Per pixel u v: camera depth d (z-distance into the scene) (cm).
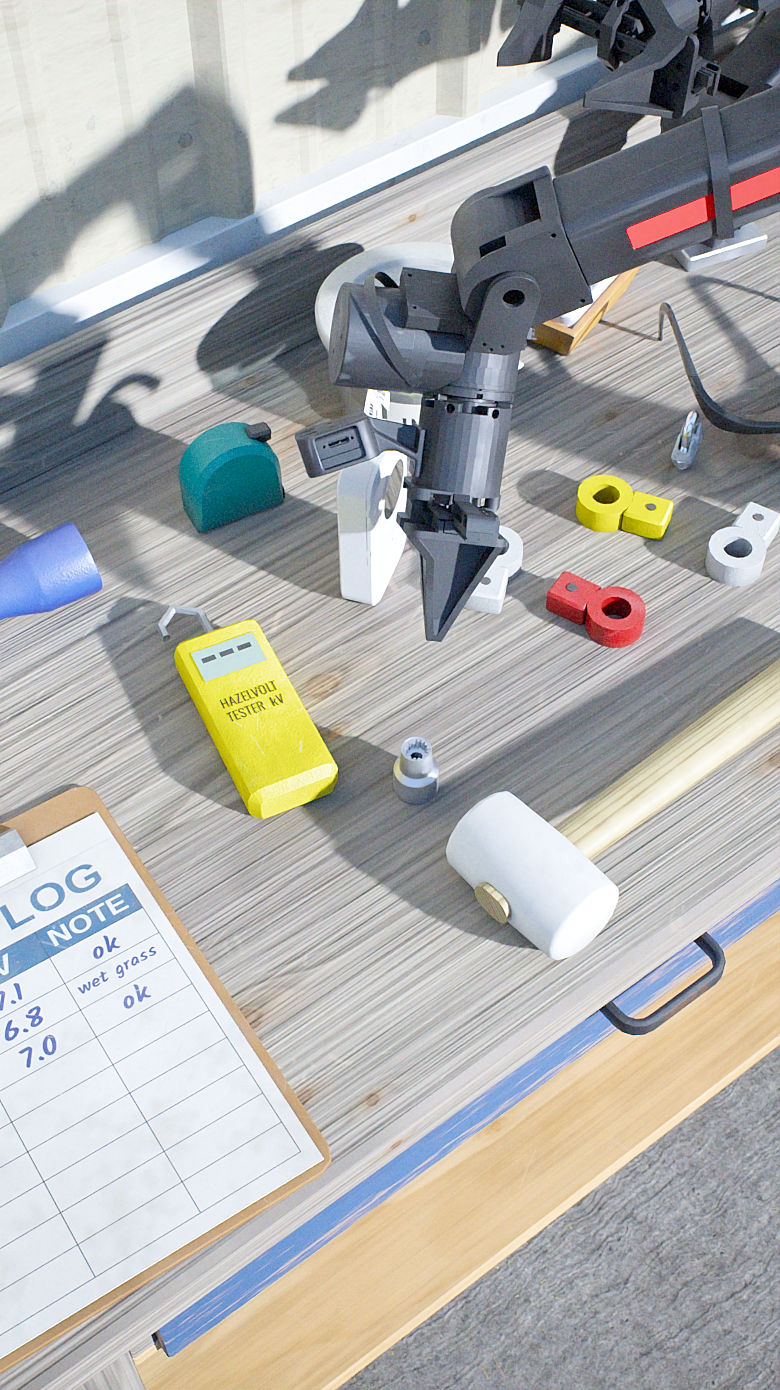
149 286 129.1
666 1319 173.0
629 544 124.2
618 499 124.3
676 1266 176.4
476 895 102.1
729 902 107.4
